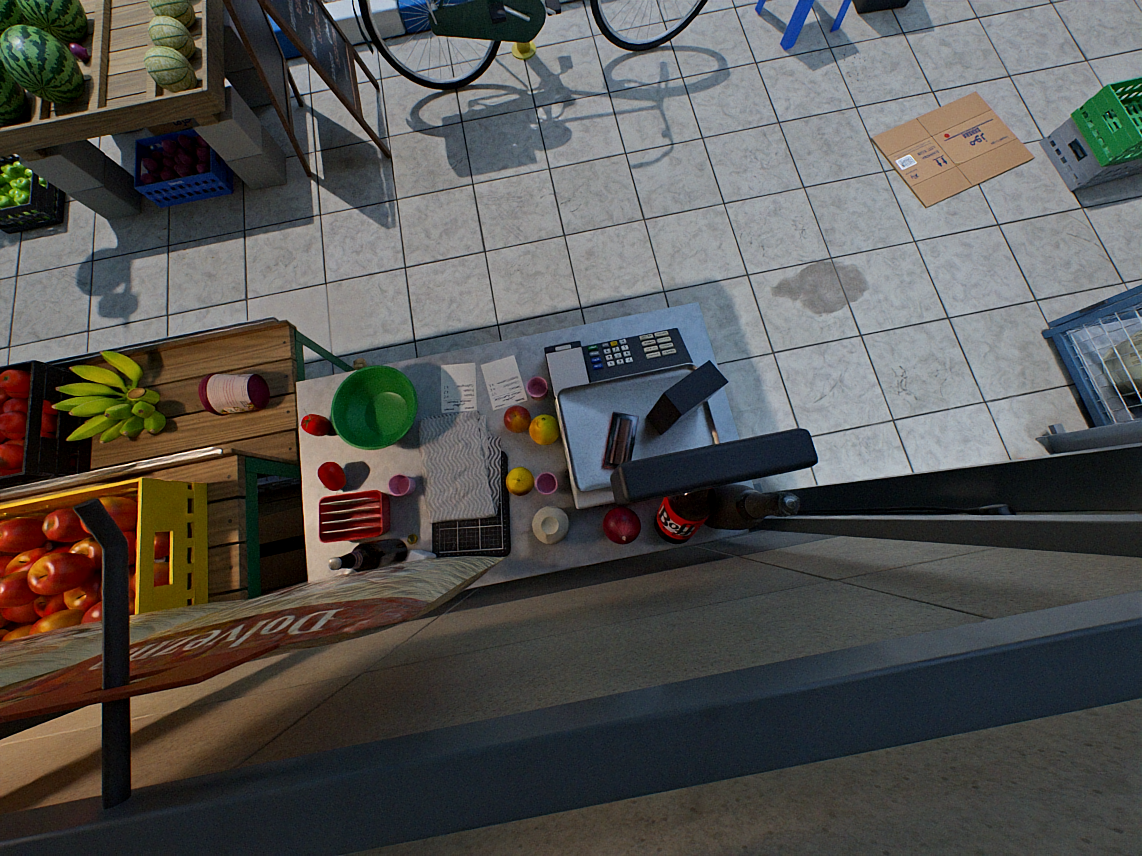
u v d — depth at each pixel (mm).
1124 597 165
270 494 1642
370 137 2021
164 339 1137
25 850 146
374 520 908
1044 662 144
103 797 158
